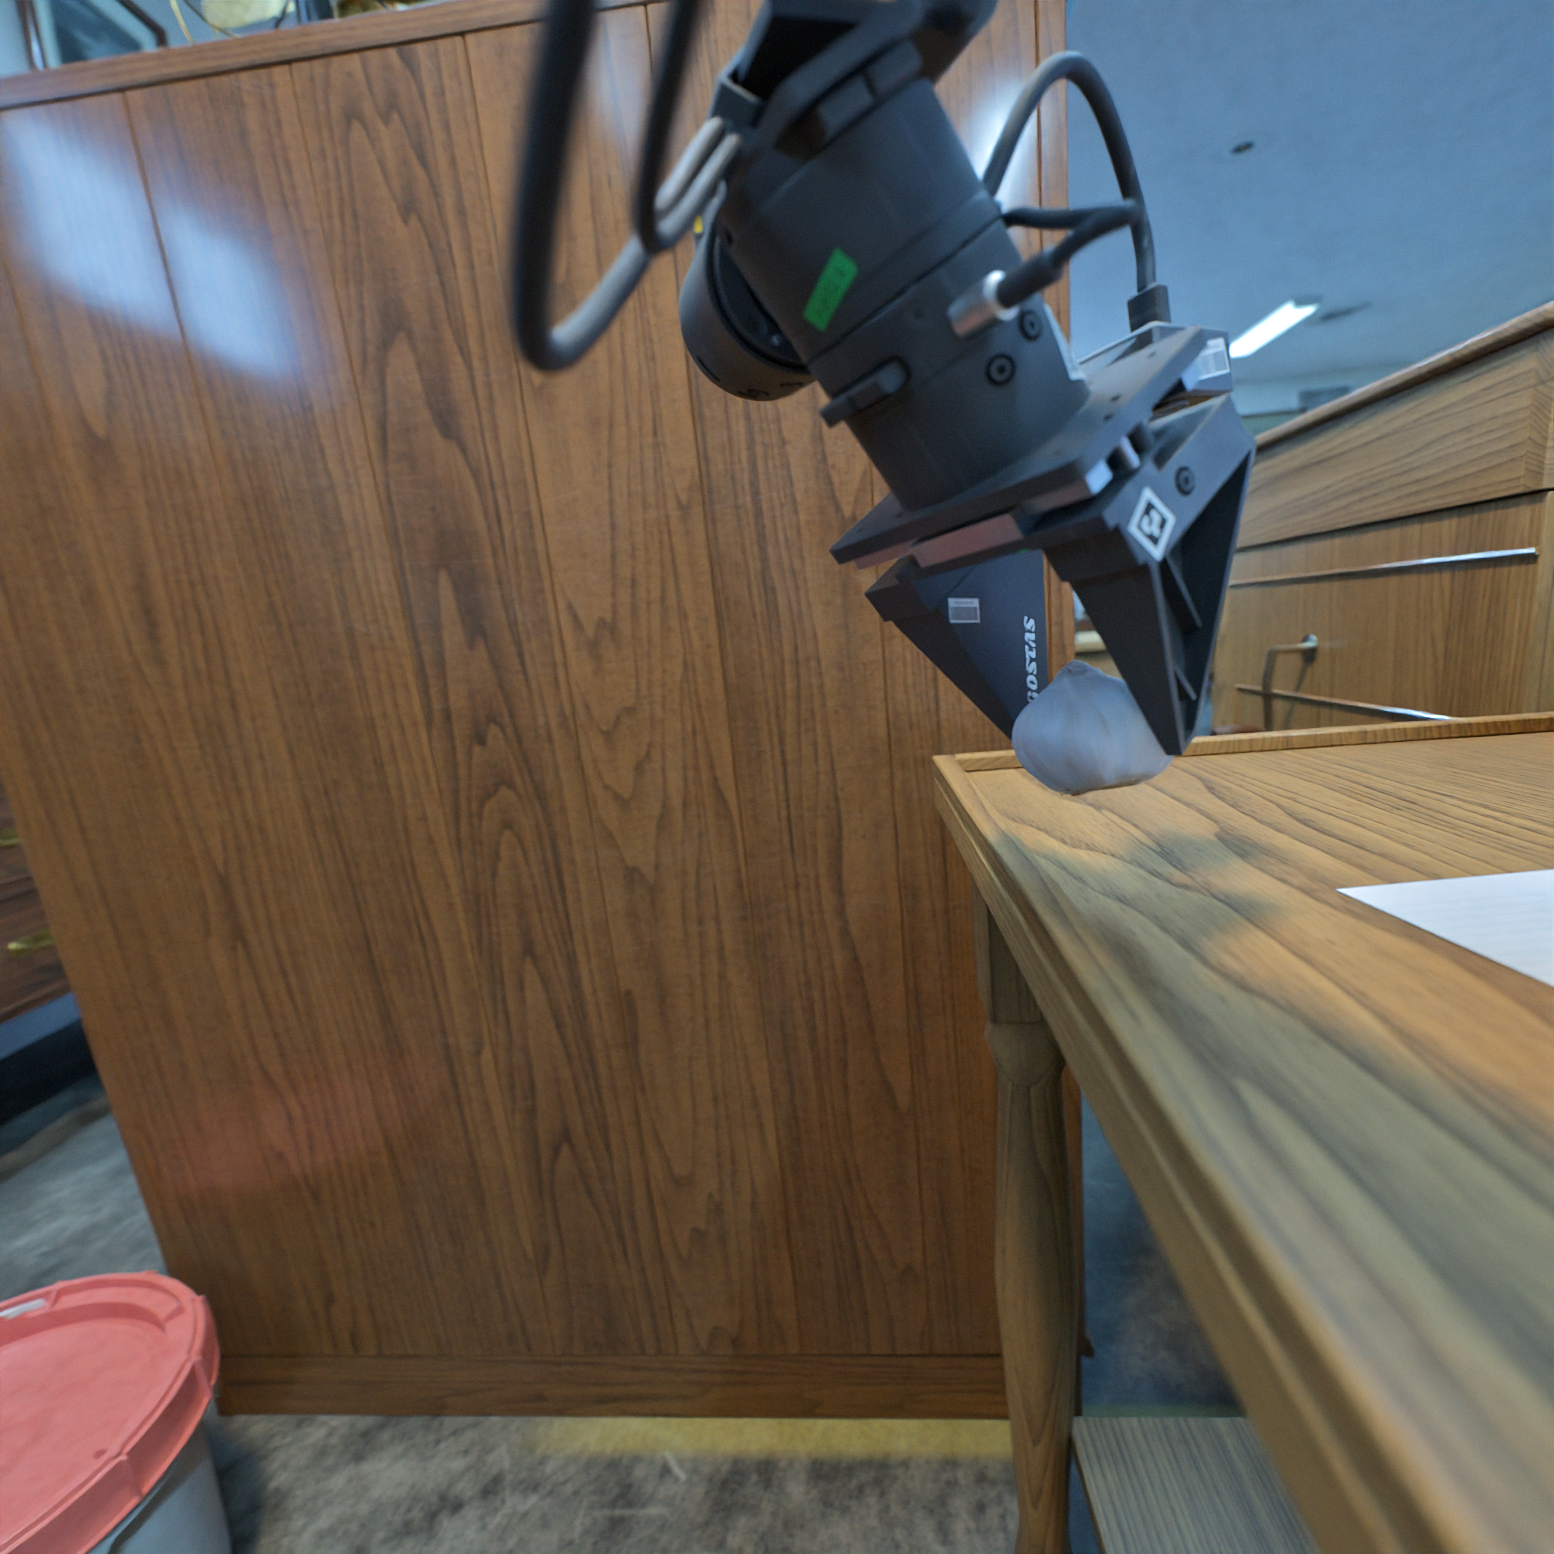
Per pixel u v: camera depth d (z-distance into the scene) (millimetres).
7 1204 1315
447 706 683
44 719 715
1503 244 5715
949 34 194
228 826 726
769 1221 785
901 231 191
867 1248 784
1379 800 393
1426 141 4266
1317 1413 108
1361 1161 150
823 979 718
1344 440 804
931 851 681
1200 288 6042
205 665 691
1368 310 6867
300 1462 843
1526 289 6689
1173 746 251
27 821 739
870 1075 738
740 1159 770
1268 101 3793
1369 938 243
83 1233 1229
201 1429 733
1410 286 6384
